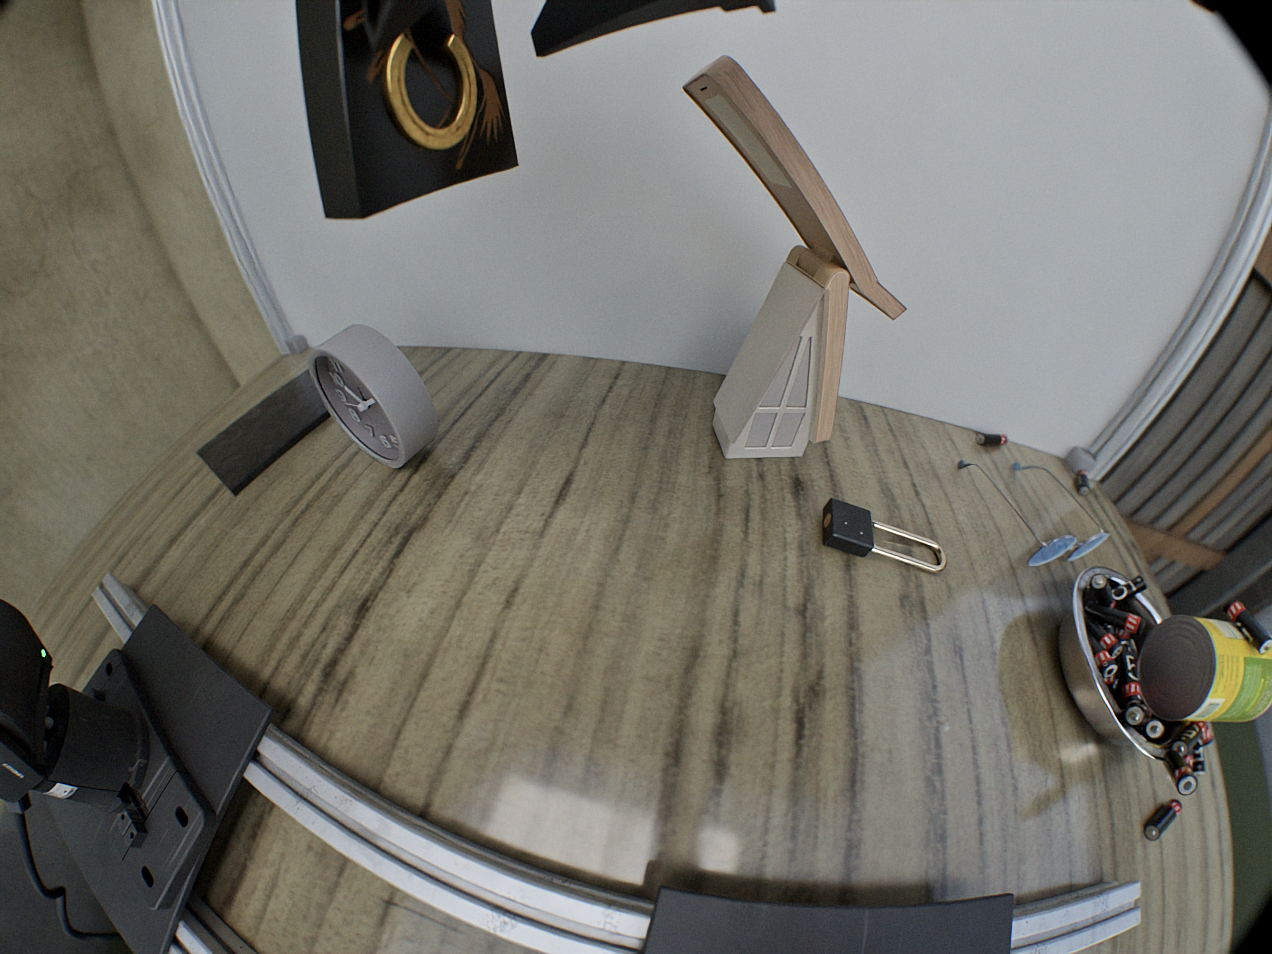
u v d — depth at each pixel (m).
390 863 0.121
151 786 0.107
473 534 0.288
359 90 0.080
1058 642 0.186
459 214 0.362
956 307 0.287
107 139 0.278
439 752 0.183
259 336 0.675
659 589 0.254
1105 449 0.283
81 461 0.454
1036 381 0.296
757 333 0.289
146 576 0.250
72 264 0.330
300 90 0.253
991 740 0.160
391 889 0.130
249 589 0.249
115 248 0.411
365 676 0.211
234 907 0.102
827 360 0.253
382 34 0.057
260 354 0.722
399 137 0.103
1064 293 0.223
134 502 0.323
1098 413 0.277
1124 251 0.161
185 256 0.531
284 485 0.332
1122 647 0.137
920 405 0.378
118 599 0.199
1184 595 0.519
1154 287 0.159
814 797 0.160
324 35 0.062
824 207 0.173
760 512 0.296
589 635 0.233
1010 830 0.120
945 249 0.255
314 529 0.292
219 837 0.127
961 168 0.199
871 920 0.093
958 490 0.305
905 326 0.323
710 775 0.174
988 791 0.140
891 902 0.114
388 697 0.203
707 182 0.288
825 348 0.245
